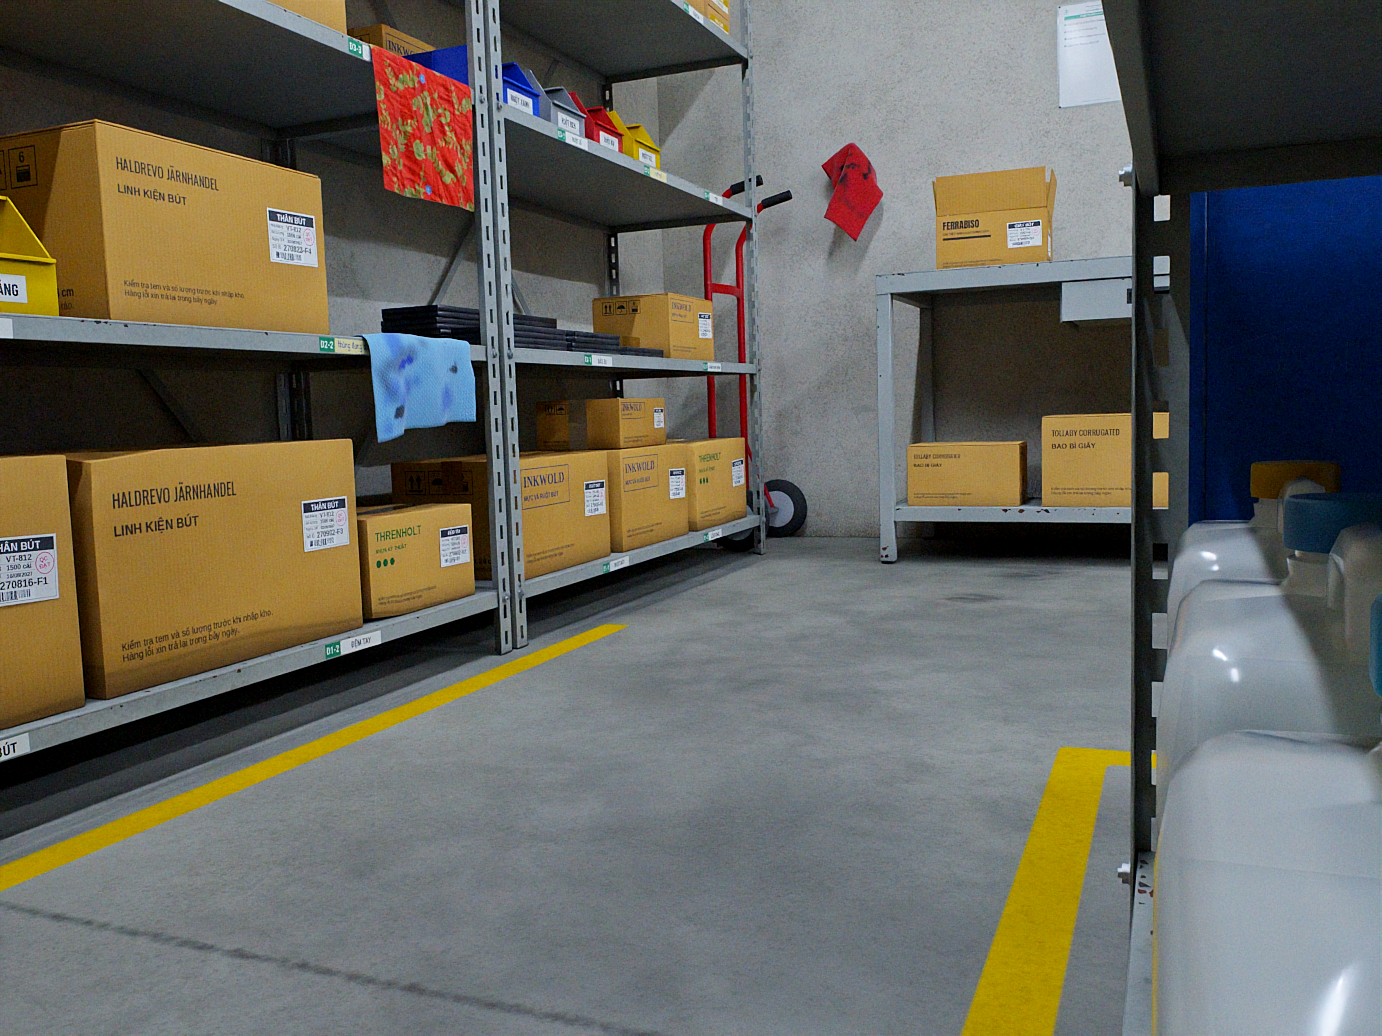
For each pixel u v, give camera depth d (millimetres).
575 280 3512
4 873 1179
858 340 3855
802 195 3883
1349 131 721
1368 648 348
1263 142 745
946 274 3092
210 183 1542
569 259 3477
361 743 1611
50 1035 861
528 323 2618
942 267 3266
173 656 1493
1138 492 820
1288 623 395
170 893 1115
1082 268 2957
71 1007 902
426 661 2139
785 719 1664
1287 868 194
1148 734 833
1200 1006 160
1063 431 3041
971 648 2100
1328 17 498
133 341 1406
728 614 2525
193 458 1521
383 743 1607
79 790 1442
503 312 2165
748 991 893
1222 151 768
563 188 3000
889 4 3712
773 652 2120
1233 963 163
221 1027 865
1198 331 833
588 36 3205
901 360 3805
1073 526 3643
